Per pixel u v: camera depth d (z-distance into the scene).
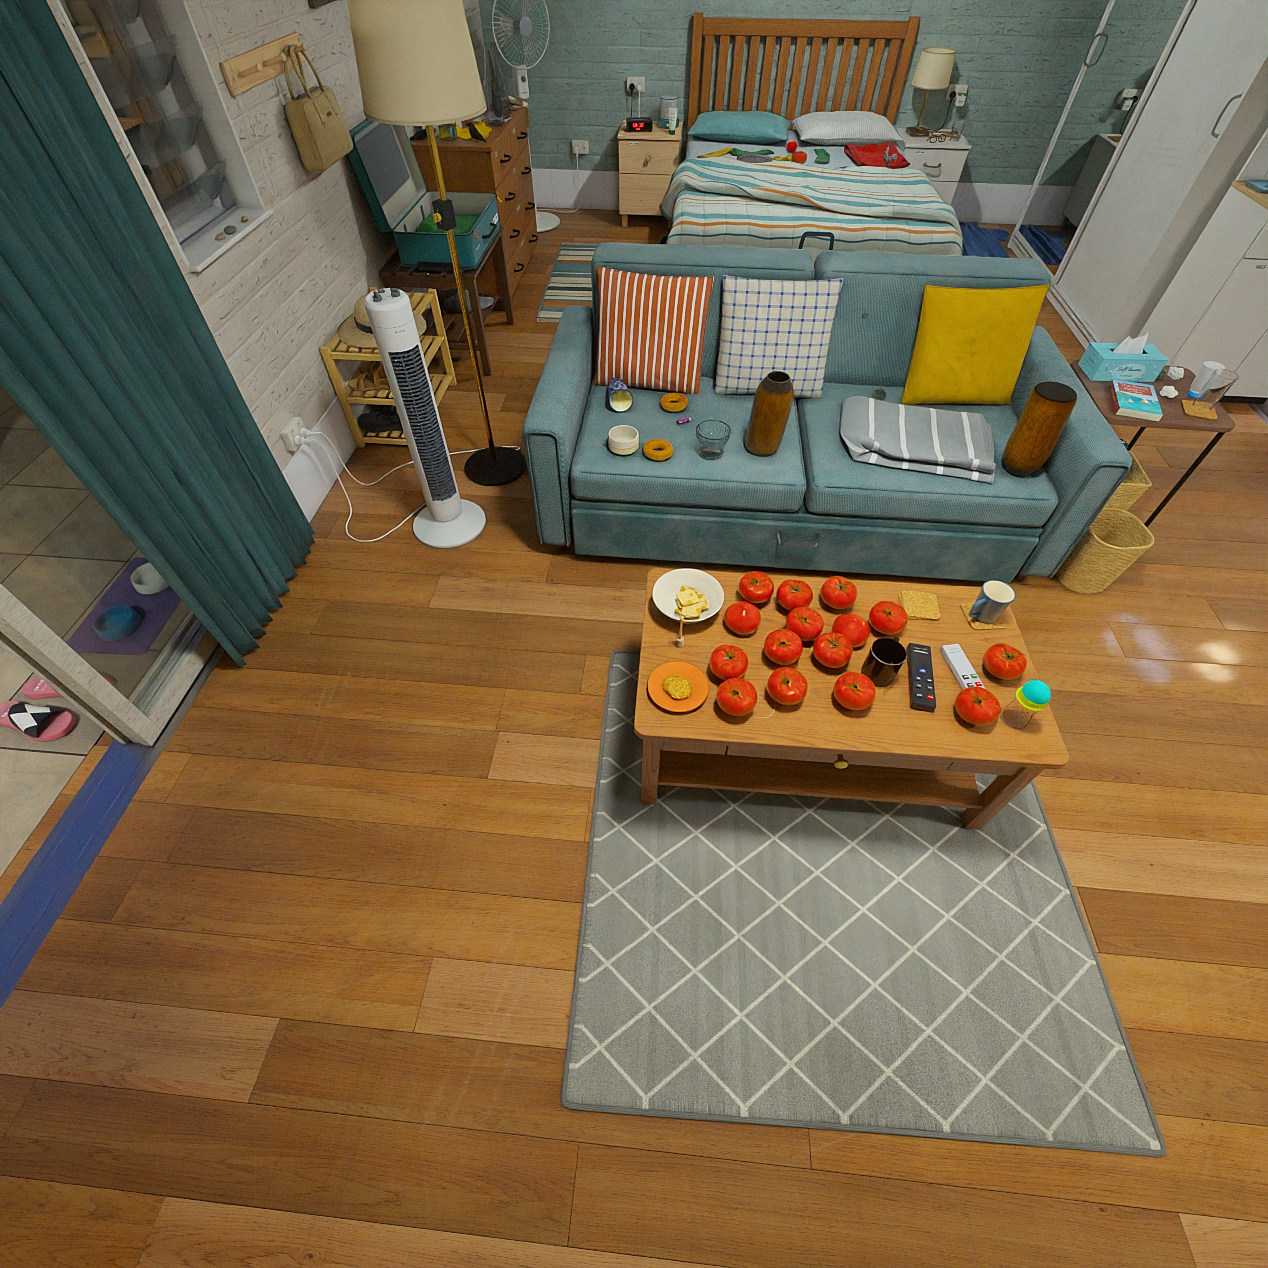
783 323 2.247
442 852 1.754
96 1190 1.308
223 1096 1.408
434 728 2.003
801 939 1.610
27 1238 1.263
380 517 2.638
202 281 1.961
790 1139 1.364
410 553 2.503
